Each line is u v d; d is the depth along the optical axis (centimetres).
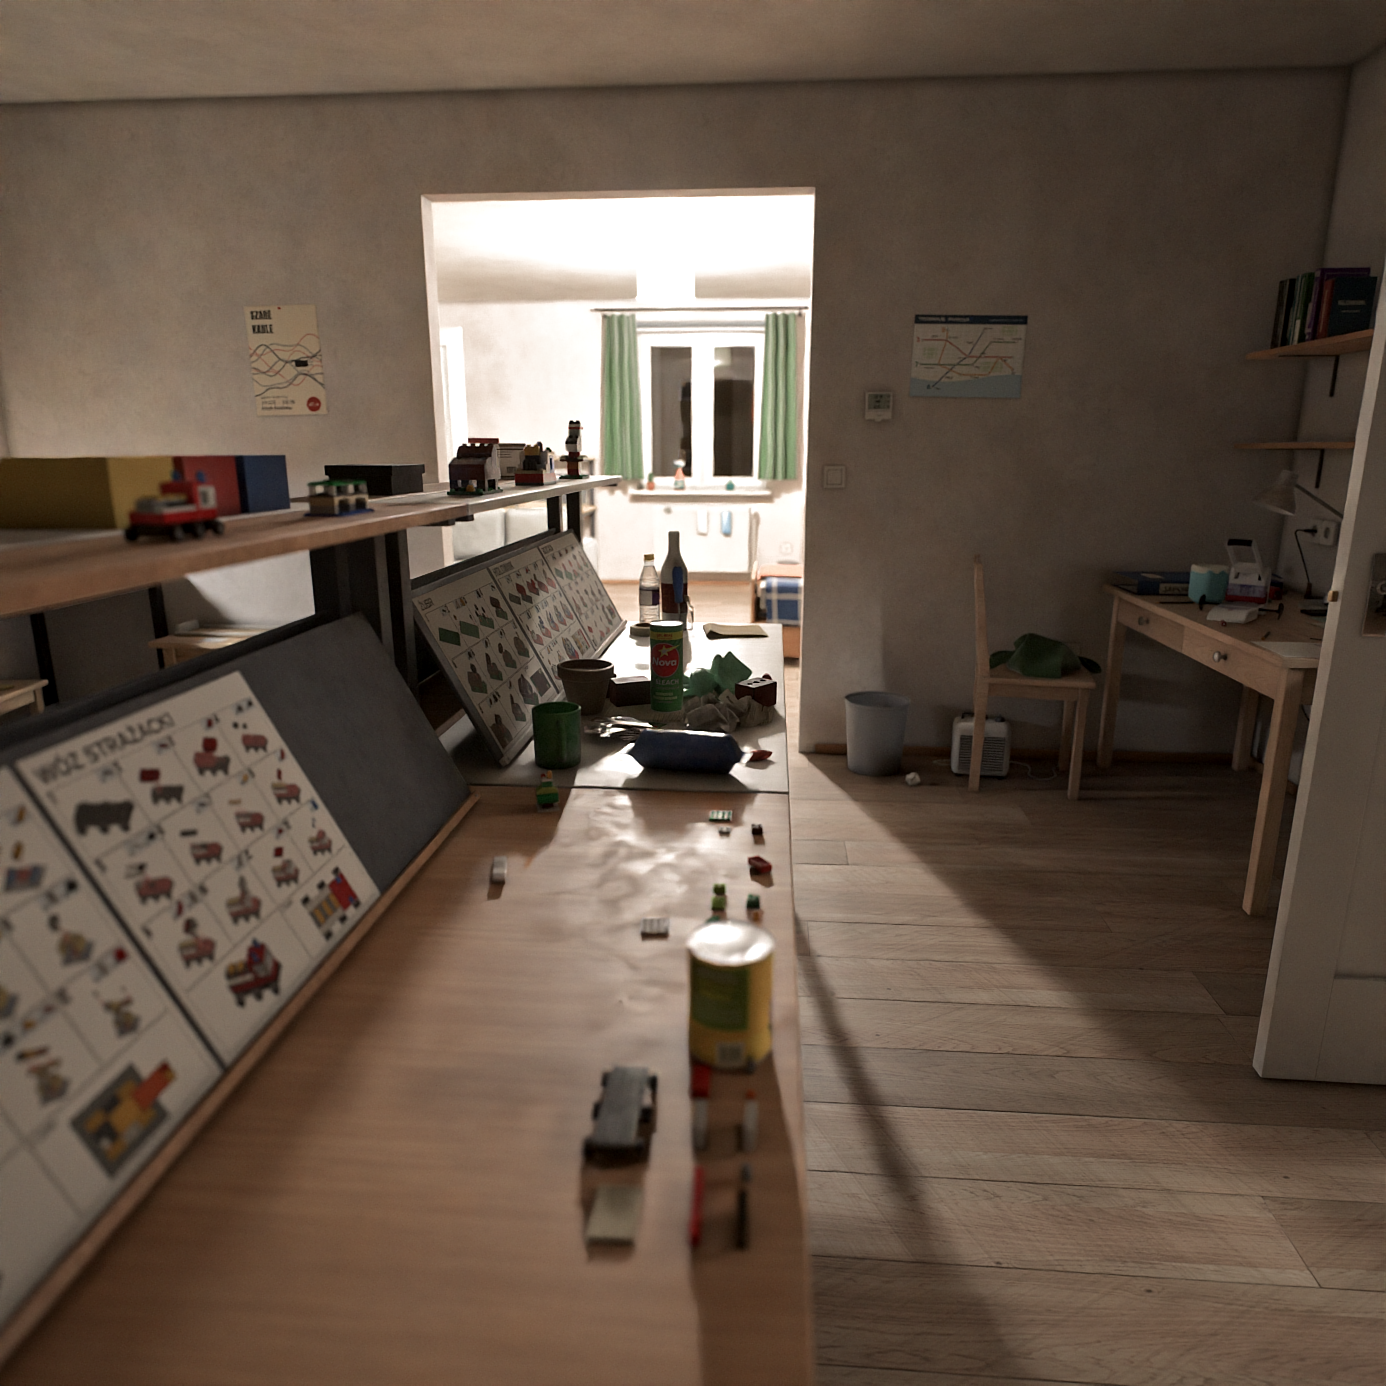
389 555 148.5
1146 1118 187.6
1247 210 349.8
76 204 381.0
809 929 261.3
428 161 367.1
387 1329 58.7
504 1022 90.1
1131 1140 181.6
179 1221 66.9
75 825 78.1
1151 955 247.9
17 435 406.0
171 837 86.9
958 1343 140.3
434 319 387.7
